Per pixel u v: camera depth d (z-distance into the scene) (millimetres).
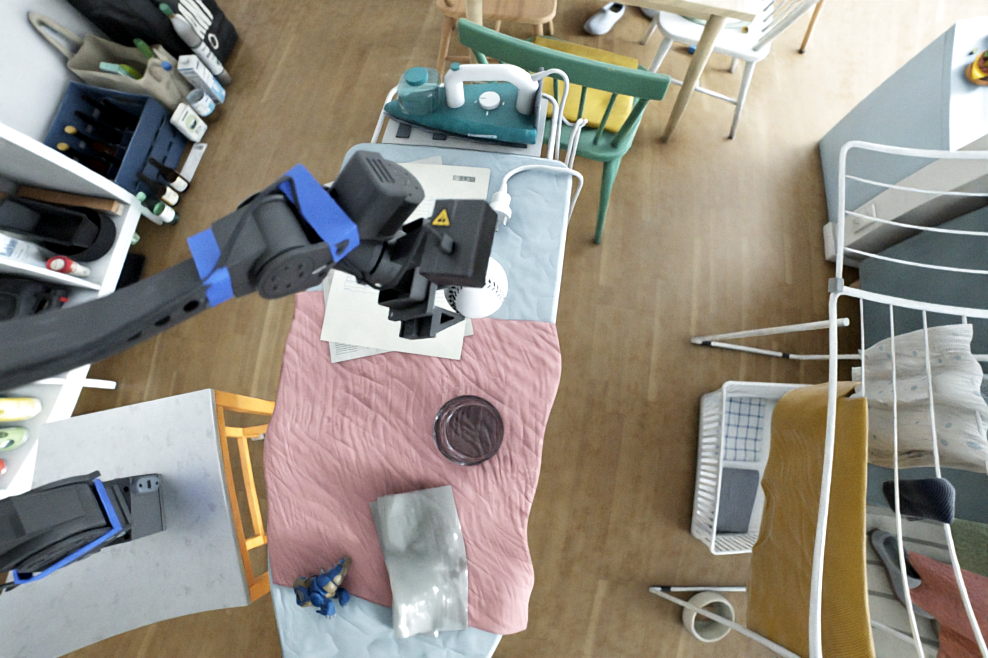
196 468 671
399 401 673
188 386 1556
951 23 1891
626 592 1411
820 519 612
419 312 472
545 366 681
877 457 825
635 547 1444
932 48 1284
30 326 263
